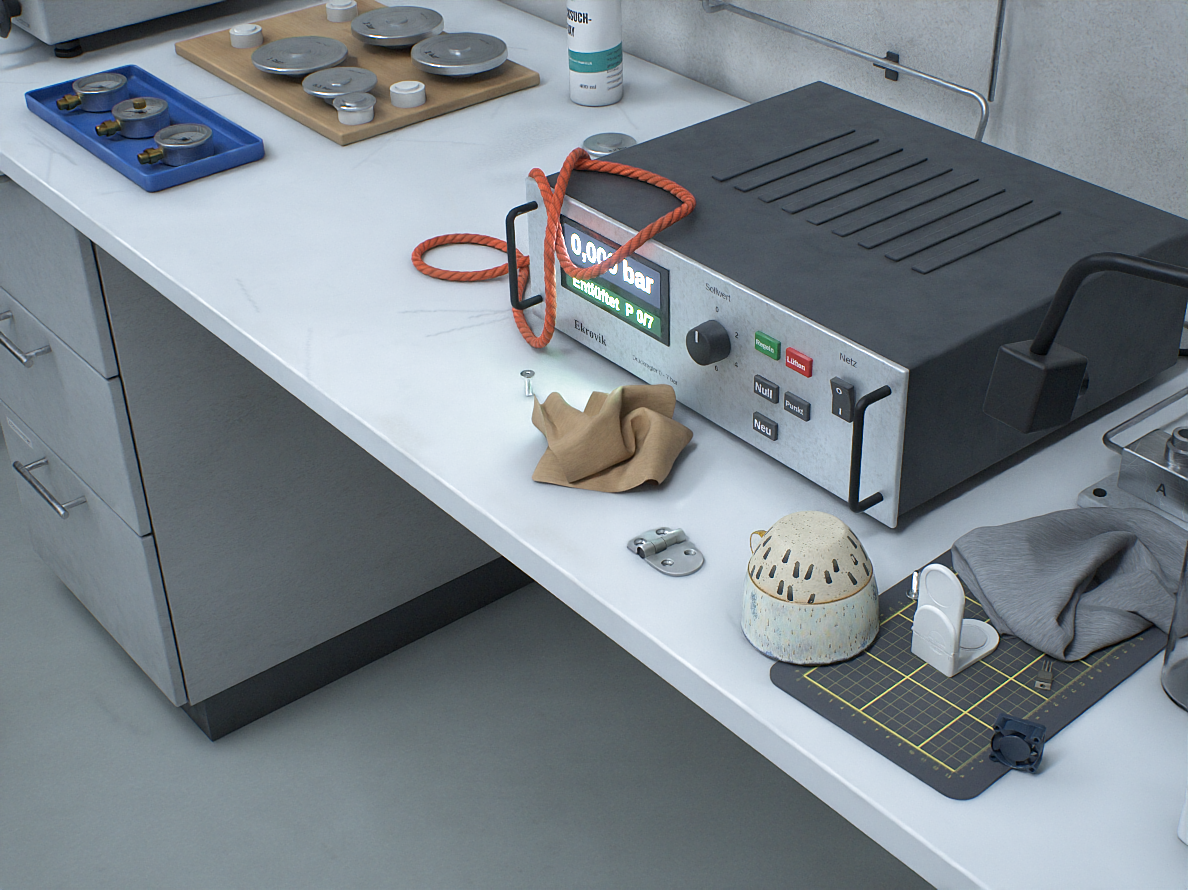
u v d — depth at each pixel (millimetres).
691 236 1442
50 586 2806
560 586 1319
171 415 2203
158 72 2227
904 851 1085
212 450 2266
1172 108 1618
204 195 1902
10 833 2342
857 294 1348
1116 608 1214
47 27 2221
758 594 1201
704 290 1397
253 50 2239
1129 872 1039
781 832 2301
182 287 1721
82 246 2027
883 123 1632
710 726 2479
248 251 1782
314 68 2113
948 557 1303
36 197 1983
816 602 1180
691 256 1411
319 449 2380
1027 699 1167
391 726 2499
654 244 1429
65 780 2425
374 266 1745
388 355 1592
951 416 1315
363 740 2476
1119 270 1053
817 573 1177
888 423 1277
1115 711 1159
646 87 2133
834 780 1119
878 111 1657
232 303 1687
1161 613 1220
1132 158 1675
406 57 2200
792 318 1321
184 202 1888
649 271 1445
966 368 1300
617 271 1482
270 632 2464
